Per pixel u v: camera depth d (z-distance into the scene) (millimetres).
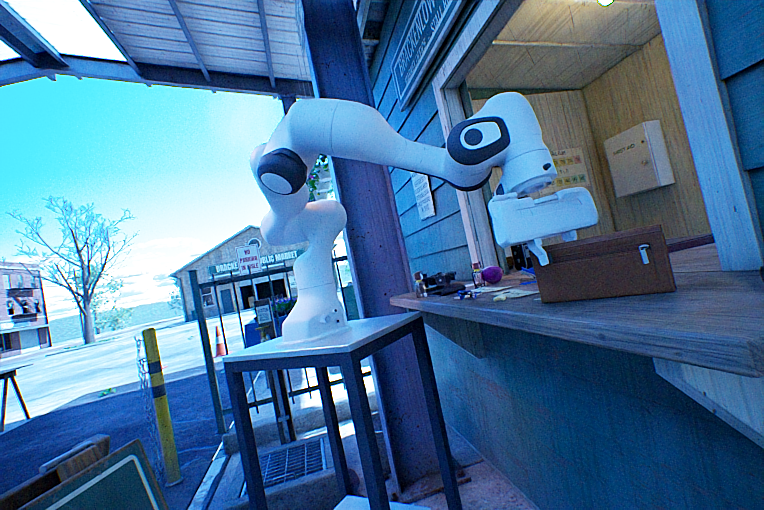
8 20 5528
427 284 1557
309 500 1711
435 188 1825
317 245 1083
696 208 2525
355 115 703
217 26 5630
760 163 568
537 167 652
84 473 458
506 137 663
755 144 571
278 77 7018
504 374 1504
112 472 486
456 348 1975
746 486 683
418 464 1830
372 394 2915
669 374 439
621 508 1007
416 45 1632
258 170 790
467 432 2044
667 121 2601
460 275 1737
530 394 1335
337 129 705
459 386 2024
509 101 681
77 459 469
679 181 2600
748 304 418
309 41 1845
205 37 5876
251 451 1052
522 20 2239
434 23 1430
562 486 1249
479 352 1599
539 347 1232
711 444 733
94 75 6368
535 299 748
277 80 7074
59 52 6257
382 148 749
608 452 1013
